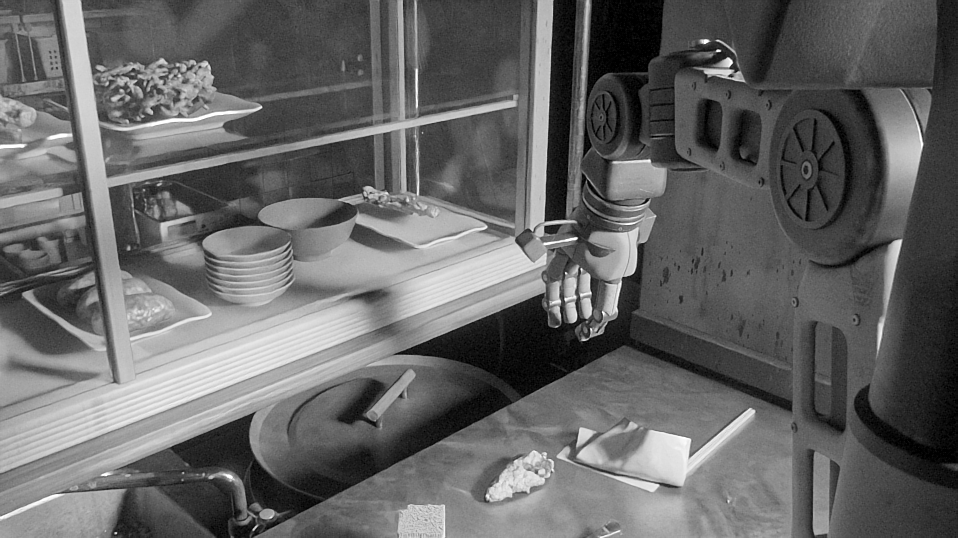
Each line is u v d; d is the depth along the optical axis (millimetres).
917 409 233
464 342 3227
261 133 871
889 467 239
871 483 245
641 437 1033
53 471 747
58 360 856
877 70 262
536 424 1162
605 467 1054
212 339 888
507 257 1132
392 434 1459
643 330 1341
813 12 245
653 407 1205
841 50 255
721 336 1268
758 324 1220
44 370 759
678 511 996
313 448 1440
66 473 754
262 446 1471
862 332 440
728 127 568
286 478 1389
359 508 994
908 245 236
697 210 1243
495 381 1667
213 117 856
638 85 714
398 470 1063
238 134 866
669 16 1196
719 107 601
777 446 1120
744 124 566
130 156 784
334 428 1483
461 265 1081
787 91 511
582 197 805
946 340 223
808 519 506
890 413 240
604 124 732
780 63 256
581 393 1238
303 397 1620
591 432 1110
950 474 227
